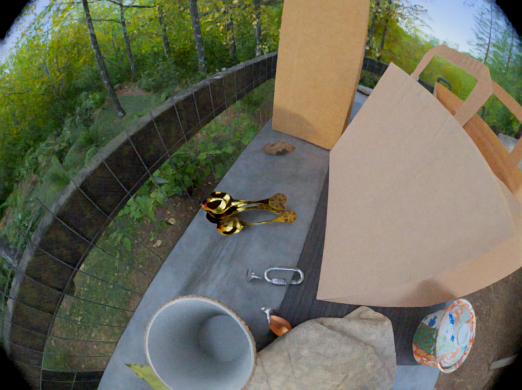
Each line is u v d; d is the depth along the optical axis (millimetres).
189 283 244
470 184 68
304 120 404
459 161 79
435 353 94
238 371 129
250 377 97
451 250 72
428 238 98
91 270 975
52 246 124
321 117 376
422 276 86
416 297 191
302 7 238
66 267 146
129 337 179
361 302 212
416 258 102
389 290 199
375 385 96
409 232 120
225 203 298
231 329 203
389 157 177
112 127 2301
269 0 1866
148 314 208
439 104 103
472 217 63
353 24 215
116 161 208
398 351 157
